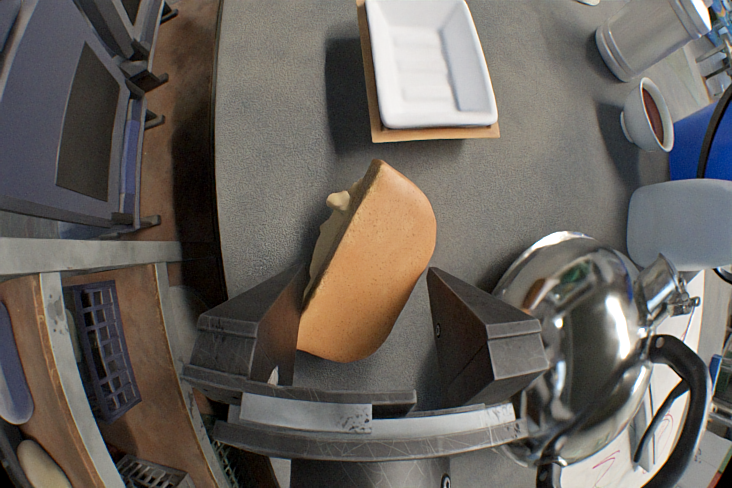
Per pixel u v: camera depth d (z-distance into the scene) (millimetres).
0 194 162
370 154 220
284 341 125
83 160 446
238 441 62
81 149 432
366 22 188
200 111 958
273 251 215
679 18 93
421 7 187
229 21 222
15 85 156
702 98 255
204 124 956
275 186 217
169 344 571
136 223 777
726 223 85
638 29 156
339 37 224
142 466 493
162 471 498
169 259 634
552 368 130
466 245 220
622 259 146
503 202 222
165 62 962
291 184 218
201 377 73
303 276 175
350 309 167
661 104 184
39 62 210
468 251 220
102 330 533
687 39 102
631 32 168
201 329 87
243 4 223
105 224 610
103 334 533
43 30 188
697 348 228
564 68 232
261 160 218
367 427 68
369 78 186
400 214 163
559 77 231
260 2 224
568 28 235
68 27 270
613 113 233
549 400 126
